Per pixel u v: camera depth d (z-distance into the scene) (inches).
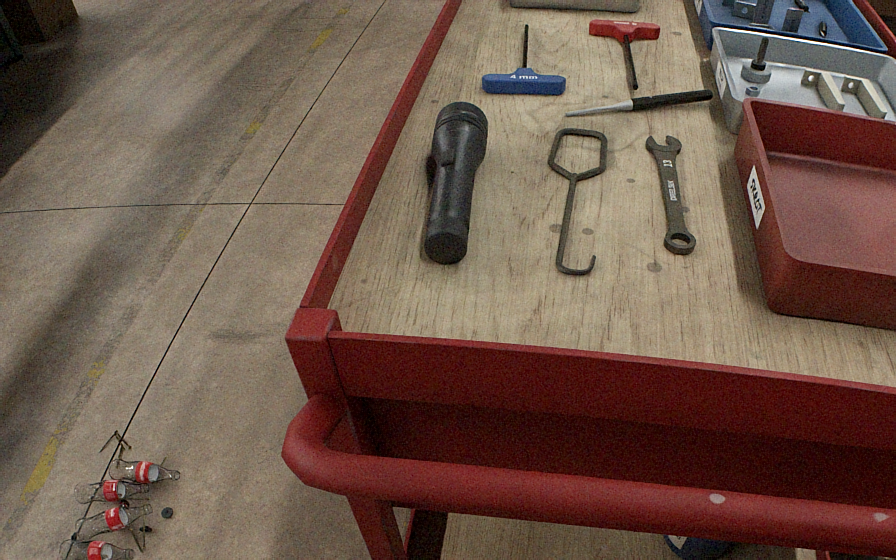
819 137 19.18
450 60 24.00
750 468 18.56
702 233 17.83
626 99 22.13
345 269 17.09
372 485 13.41
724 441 17.61
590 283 16.66
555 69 23.47
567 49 24.54
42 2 112.88
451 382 15.33
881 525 12.60
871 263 17.07
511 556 31.80
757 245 17.13
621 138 20.59
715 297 16.40
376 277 16.88
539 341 15.57
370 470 13.40
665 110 21.72
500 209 18.40
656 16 26.84
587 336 15.65
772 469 18.45
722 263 17.13
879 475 17.93
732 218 18.24
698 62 24.10
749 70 22.67
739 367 13.83
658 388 14.56
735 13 26.81
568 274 16.85
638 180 19.22
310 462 13.64
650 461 18.94
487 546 32.09
